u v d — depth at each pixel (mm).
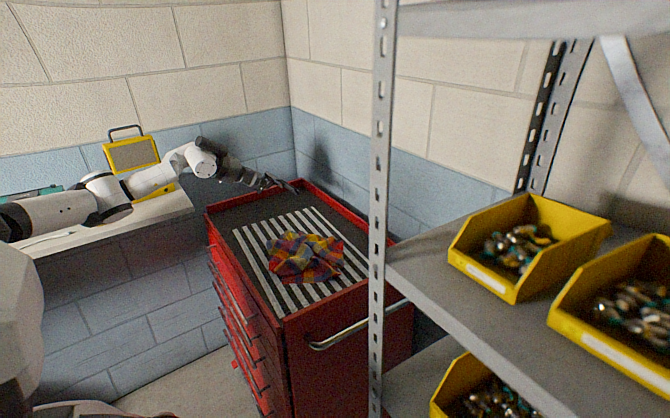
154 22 1236
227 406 1665
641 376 396
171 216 1142
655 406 387
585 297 474
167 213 1133
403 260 578
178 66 1319
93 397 1680
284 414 1081
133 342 1669
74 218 915
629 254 481
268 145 1617
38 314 710
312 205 1429
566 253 495
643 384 402
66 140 1243
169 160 1066
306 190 1549
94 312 1524
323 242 1125
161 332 1722
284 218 1347
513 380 418
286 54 1494
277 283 1035
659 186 594
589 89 623
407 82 956
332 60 1222
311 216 1347
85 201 938
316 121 1436
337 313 958
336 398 1108
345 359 1056
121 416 924
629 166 612
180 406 1684
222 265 1338
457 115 851
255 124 1548
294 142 1676
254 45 1422
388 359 1176
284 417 1093
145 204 1194
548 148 693
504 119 756
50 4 1110
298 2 1305
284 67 1516
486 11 320
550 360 418
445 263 567
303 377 988
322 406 1086
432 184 982
